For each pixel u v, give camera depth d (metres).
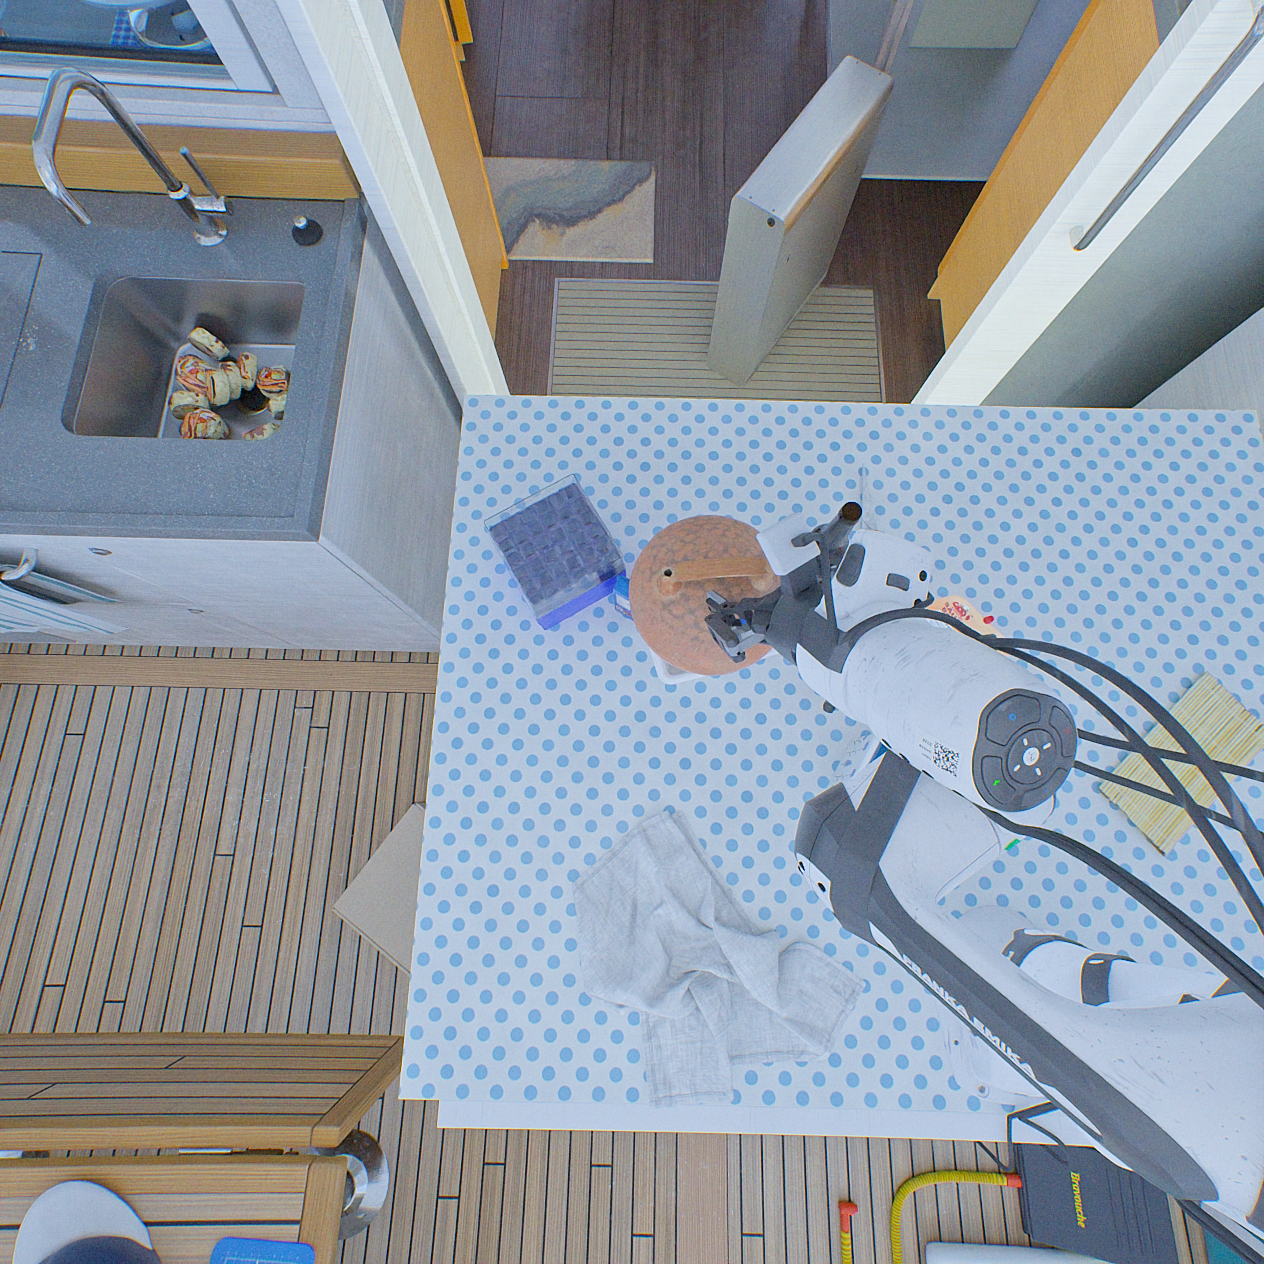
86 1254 0.835
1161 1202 1.415
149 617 1.444
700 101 2.285
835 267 2.124
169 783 1.732
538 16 2.372
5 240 1.029
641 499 1.008
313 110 0.969
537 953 0.857
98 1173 0.893
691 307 2.085
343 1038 1.257
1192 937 0.304
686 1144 1.543
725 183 2.202
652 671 0.945
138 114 0.987
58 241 1.030
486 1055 0.829
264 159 0.987
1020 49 2.036
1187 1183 0.289
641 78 2.308
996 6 1.936
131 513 0.923
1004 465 1.025
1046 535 0.997
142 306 1.088
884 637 0.433
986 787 0.359
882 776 0.437
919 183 2.205
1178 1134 0.288
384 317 1.157
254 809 1.717
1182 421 1.044
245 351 1.175
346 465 1.027
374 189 0.971
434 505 1.463
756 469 1.021
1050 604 0.971
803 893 0.875
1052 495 1.013
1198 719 0.924
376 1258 1.491
